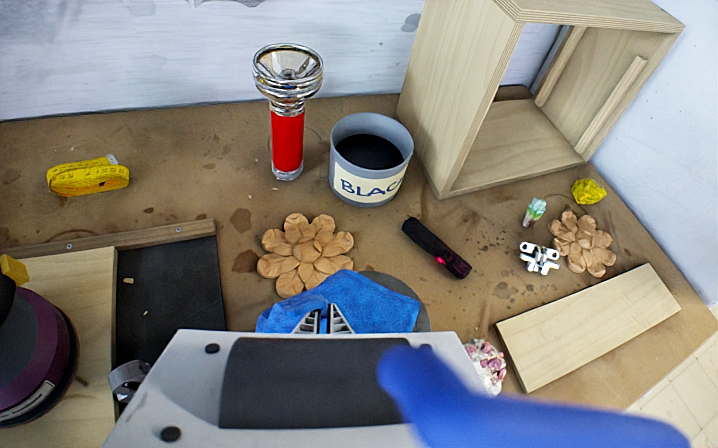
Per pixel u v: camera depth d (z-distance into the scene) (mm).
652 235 692
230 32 534
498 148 691
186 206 452
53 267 329
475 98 467
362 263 473
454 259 494
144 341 330
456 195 599
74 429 242
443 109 537
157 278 377
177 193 461
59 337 264
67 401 255
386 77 729
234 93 607
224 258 423
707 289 604
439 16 518
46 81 446
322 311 236
